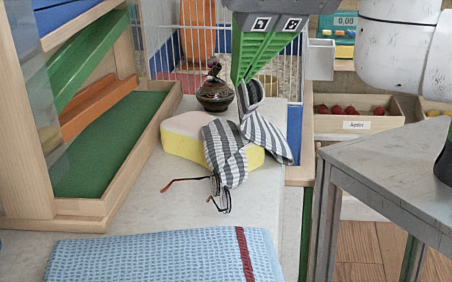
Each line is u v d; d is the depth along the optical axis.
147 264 0.491
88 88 0.744
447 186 0.860
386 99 2.059
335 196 1.017
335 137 1.883
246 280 0.475
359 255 1.902
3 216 0.563
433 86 0.791
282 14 0.541
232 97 0.854
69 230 0.563
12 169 0.523
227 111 0.873
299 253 1.174
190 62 1.524
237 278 0.475
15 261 0.524
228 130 0.685
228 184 0.643
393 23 0.772
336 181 0.962
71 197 0.594
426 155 0.956
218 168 0.633
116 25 0.734
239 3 0.492
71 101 0.686
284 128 0.819
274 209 0.616
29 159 0.515
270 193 0.647
